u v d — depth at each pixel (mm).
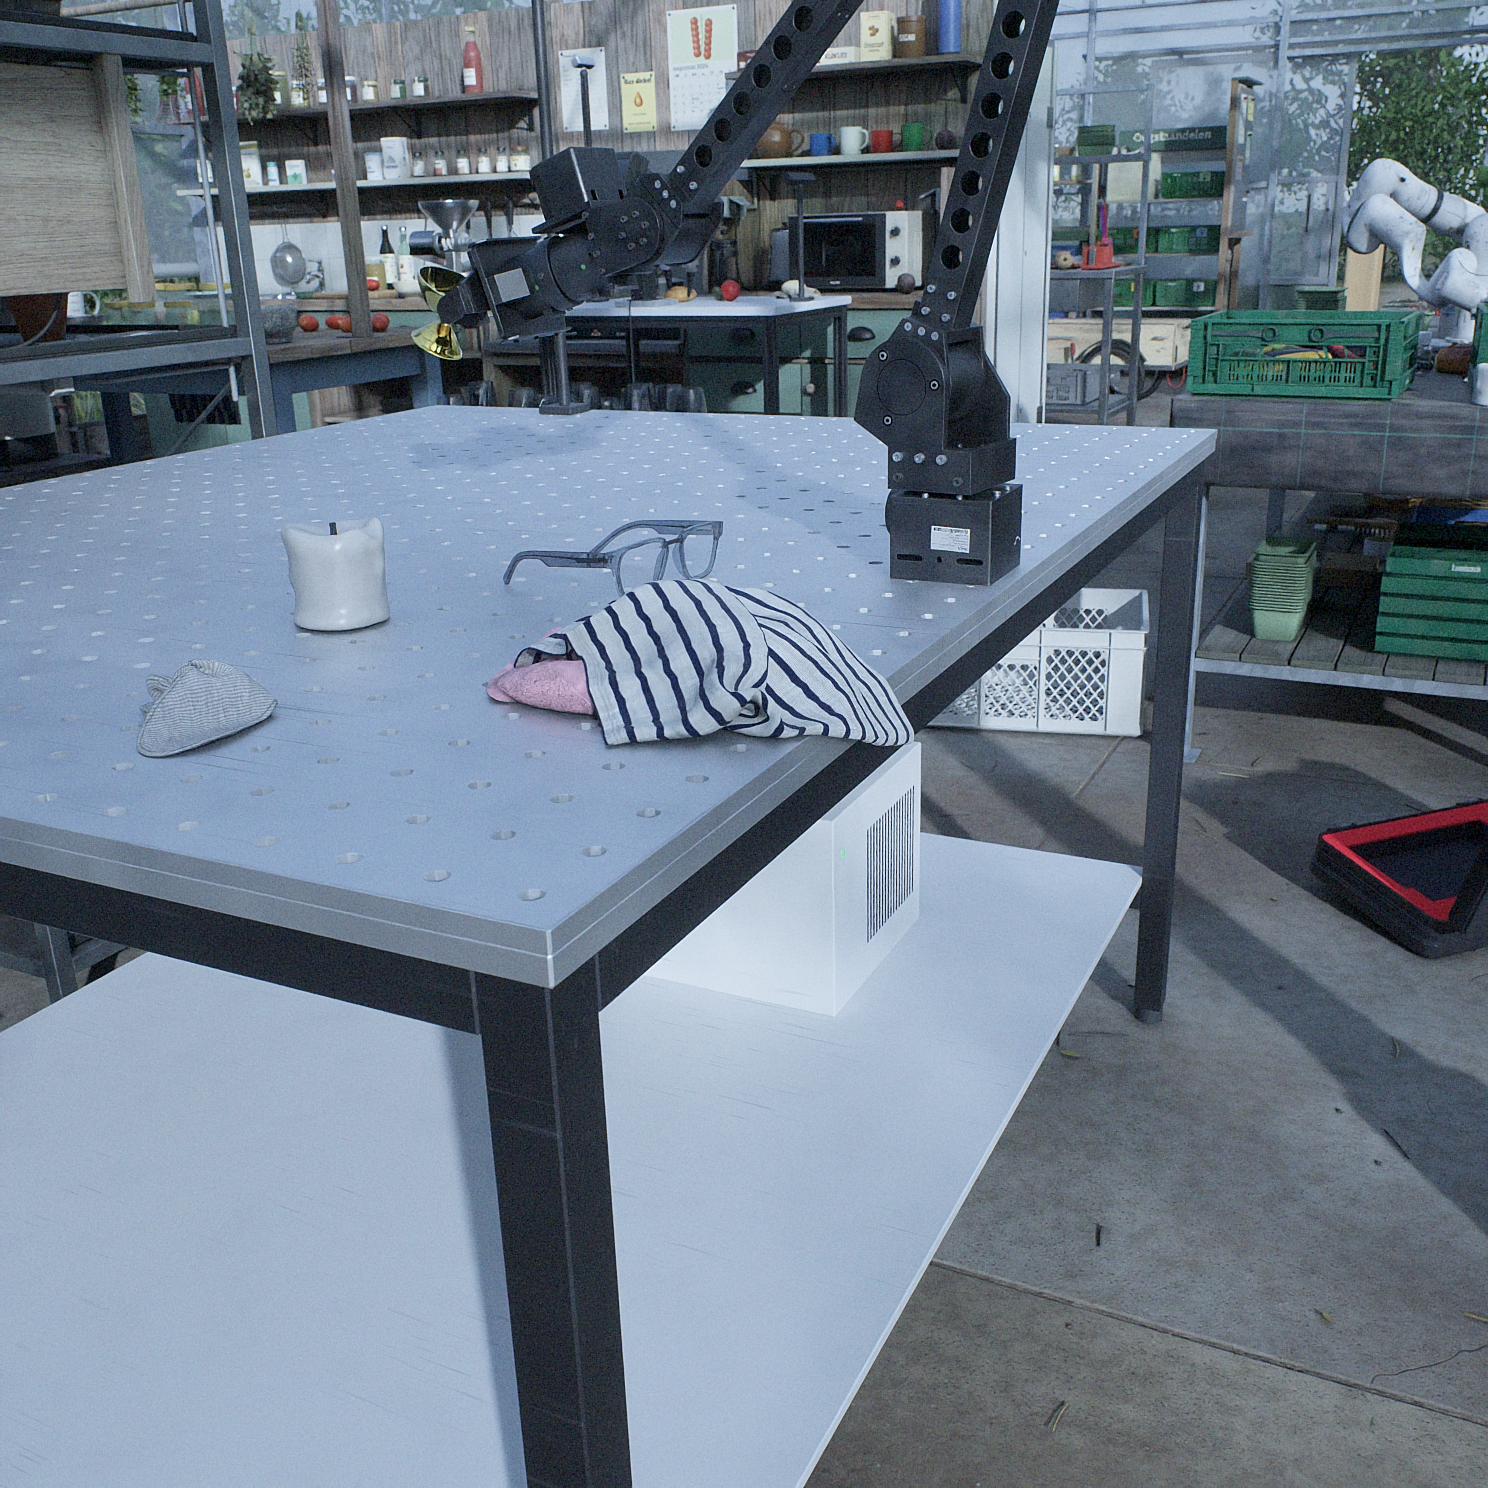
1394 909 2405
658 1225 1425
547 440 2030
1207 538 5437
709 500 1552
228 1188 1500
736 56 5528
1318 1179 1838
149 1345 1289
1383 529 4077
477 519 1489
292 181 6475
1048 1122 1971
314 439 2115
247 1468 1156
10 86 1933
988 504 1135
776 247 5455
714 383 5338
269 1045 1764
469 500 1595
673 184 1225
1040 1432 1469
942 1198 1451
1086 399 7532
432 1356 1267
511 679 894
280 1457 1166
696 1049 1727
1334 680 3069
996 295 5489
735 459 1816
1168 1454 1437
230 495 1674
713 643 857
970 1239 1750
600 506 1537
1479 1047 2113
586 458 1861
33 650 1059
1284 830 2871
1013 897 2087
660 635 883
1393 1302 1627
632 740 823
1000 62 1077
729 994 1848
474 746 833
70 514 1589
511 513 1514
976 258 1114
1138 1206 1799
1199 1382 1525
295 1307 1330
